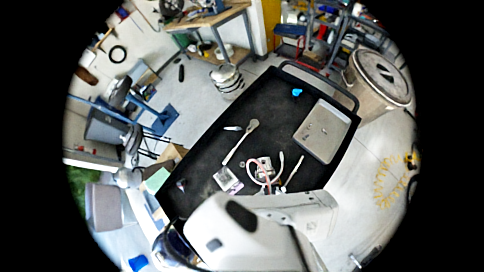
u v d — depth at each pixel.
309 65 1.261
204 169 0.420
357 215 0.727
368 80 0.409
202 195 0.391
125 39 1.221
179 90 1.812
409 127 0.726
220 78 1.087
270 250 0.054
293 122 0.398
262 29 1.115
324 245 0.726
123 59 1.403
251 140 0.414
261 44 1.300
